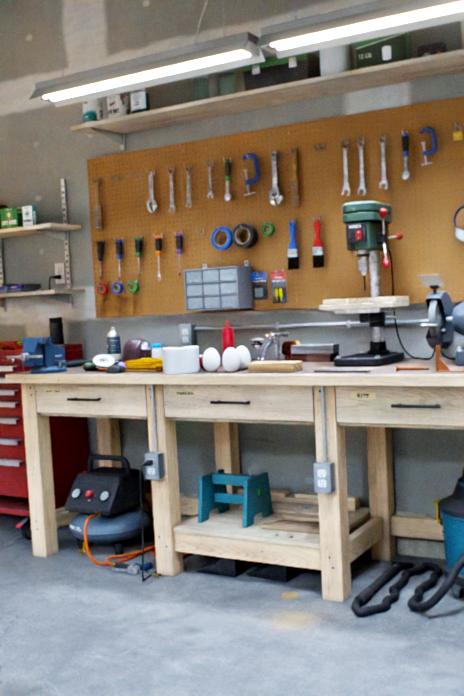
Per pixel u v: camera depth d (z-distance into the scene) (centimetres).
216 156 402.8
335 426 313.7
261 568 355.9
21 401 419.2
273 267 391.8
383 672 256.3
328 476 311.2
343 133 368.8
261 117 391.6
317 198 377.7
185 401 347.6
